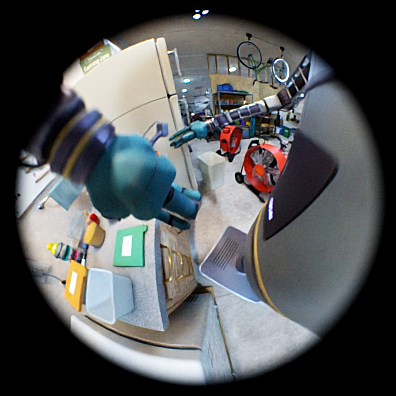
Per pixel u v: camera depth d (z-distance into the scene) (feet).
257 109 1.193
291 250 0.201
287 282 0.180
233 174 5.910
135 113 1.381
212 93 6.700
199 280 2.692
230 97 7.112
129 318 0.335
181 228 0.682
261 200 4.186
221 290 2.364
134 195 0.256
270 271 0.295
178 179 3.138
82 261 0.603
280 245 0.266
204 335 0.439
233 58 3.554
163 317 0.413
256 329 1.119
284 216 0.268
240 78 5.193
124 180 0.222
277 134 10.090
